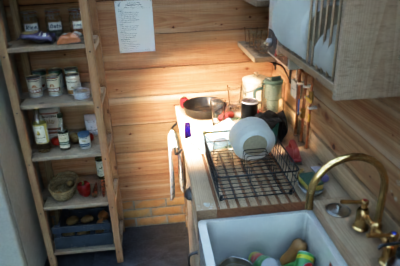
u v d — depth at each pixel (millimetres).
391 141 1320
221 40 2459
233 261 1603
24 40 2177
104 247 2579
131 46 2413
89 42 2029
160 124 2648
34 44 2069
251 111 2077
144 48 2426
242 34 2457
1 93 2085
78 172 2731
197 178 1767
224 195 1600
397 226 1282
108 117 2541
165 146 2719
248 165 1854
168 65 2489
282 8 1455
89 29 2002
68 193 2430
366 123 1471
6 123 2122
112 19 2340
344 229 1417
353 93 1172
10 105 2202
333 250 1388
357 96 1177
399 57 1063
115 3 2301
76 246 2574
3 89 2117
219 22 2412
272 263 1471
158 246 2766
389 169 1345
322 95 1838
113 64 2450
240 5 2383
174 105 2604
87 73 2457
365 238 1369
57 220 2819
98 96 2151
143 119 2621
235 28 2437
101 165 2630
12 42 2141
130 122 2620
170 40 2426
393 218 1316
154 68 2488
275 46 1906
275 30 1577
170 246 2762
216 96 2609
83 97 2181
